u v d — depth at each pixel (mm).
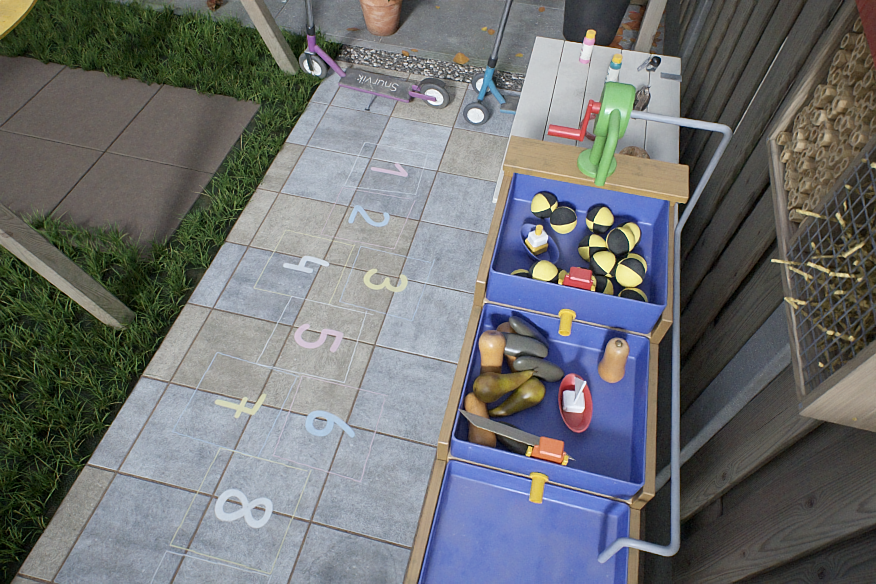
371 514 1685
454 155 2585
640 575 1619
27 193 2375
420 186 2467
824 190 770
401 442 1811
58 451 1722
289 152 2567
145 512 1675
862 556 816
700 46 2270
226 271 2179
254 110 2722
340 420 1847
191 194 2399
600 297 1218
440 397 1903
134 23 3059
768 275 1215
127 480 1725
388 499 1710
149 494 1704
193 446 1789
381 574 1595
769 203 1290
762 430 1099
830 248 712
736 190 1514
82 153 2520
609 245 1338
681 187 1328
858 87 729
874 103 685
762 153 1394
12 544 1597
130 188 2409
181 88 2799
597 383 1307
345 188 2448
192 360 1959
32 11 3071
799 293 765
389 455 1786
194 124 2652
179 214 2293
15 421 1766
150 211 2338
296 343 2007
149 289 2079
